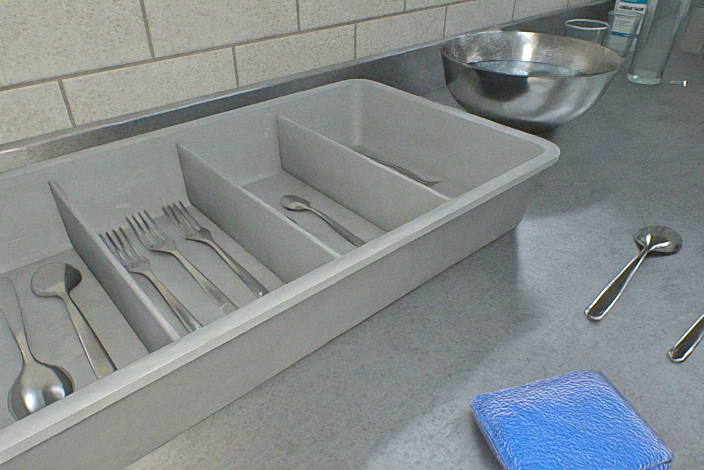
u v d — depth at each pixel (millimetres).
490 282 448
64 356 373
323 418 333
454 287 442
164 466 305
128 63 551
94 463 280
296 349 358
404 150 627
